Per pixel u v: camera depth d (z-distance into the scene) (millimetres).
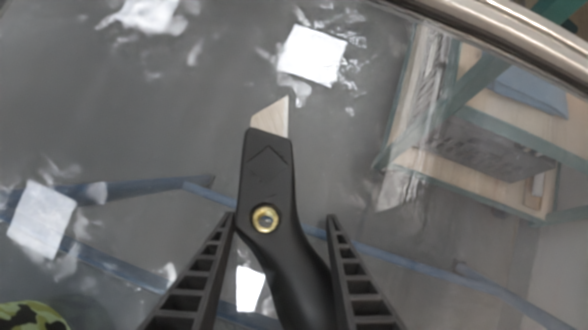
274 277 146
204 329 102
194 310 113
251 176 161
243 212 153
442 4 208
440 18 216
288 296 142
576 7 265
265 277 154
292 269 144
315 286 142
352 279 120
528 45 209
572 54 207
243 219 152
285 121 179
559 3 270
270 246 148
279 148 168
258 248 149
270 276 148
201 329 99
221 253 132
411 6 215
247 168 162
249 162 165
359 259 131
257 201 156
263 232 155
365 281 120
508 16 216
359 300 111
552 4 275
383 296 112
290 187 160
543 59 213
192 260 127
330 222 157
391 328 103
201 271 131
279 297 144
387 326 102
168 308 108
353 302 111
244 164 163
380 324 102
